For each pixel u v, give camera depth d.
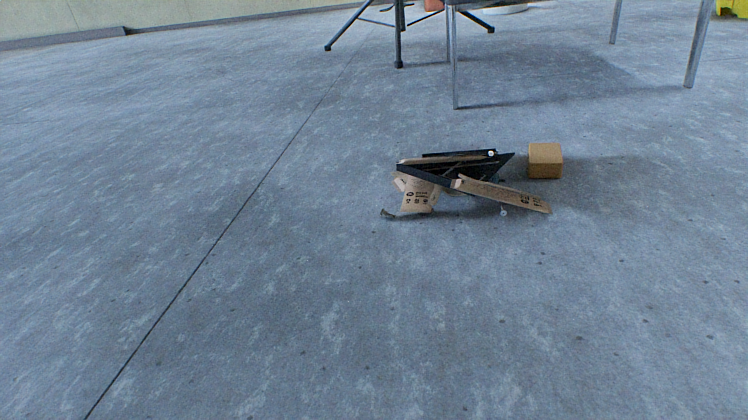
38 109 2.093
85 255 0.895
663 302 0.602
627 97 1.282
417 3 3.879
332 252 0.798
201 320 0.685
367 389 0.540
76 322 0.718
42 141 1.628
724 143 0.969
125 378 0.603
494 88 1.514
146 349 0.646
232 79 2.150
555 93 1.391
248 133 1.427
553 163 0.908
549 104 1.313
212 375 0.589
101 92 2.253
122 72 2.686
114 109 1.914
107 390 0.591
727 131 1.017
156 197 1.092
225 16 4.340
